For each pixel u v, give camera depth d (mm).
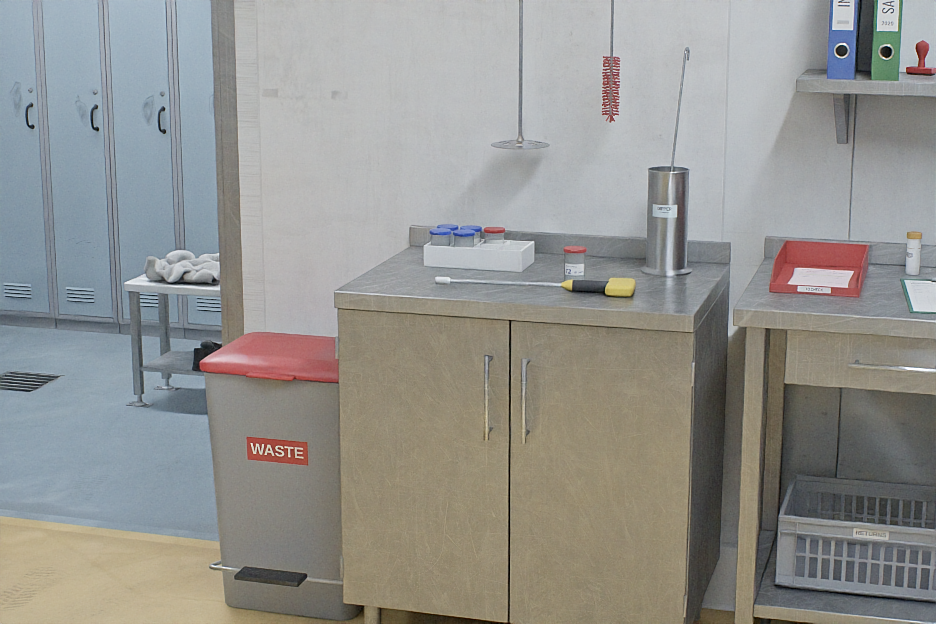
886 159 3904
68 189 6923
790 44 3909
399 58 4189
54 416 5875
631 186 4093
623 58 4029
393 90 4212
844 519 4125
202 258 5958
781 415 3989
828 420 4082
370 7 4181
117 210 6882
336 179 4310
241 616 4206
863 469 4084
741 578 3622
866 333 3402
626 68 4032
